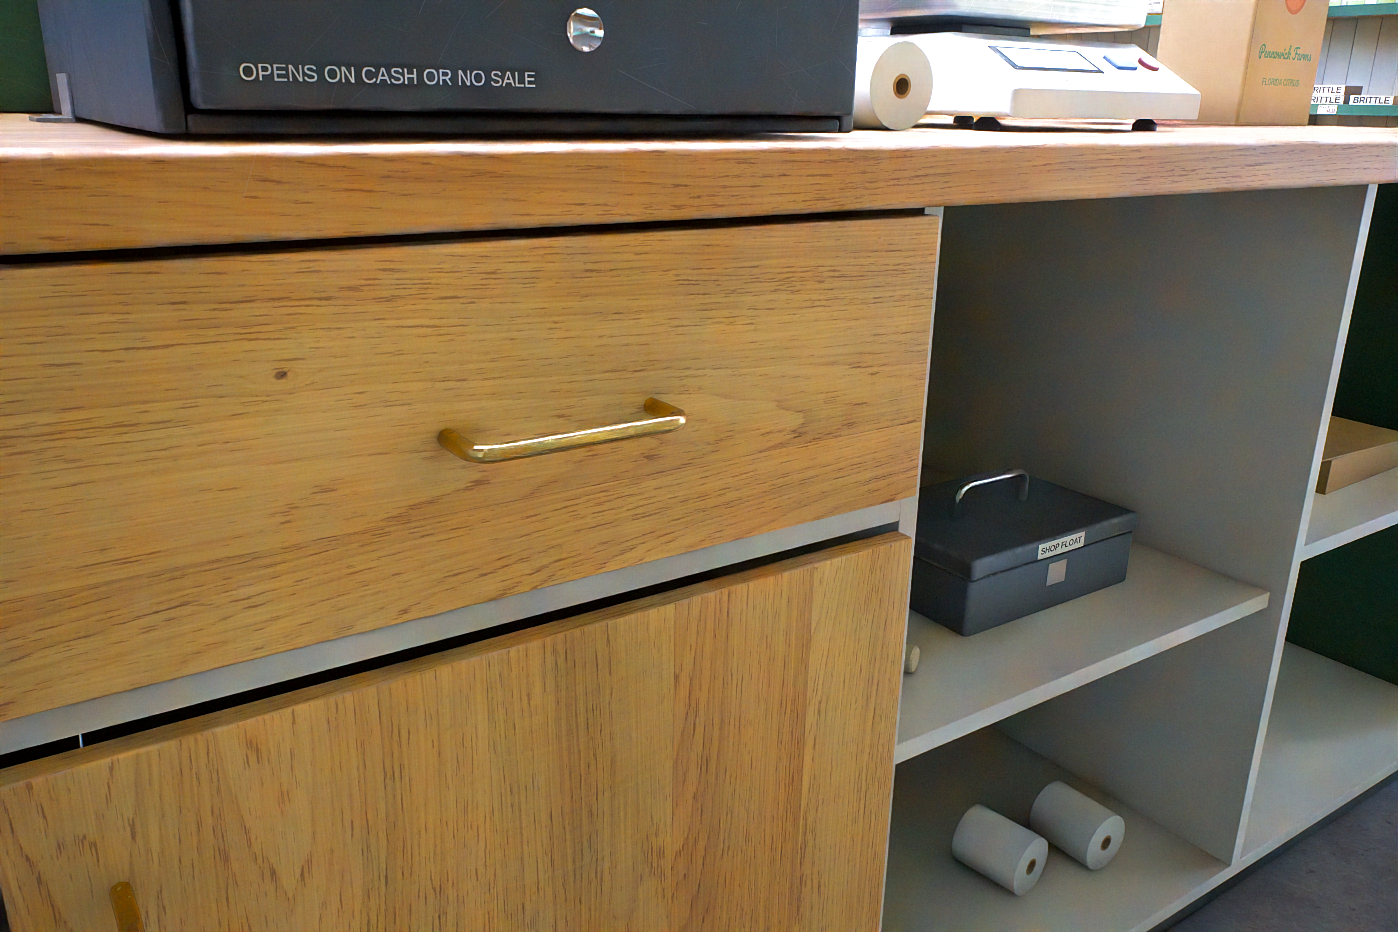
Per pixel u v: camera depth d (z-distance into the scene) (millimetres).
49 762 498
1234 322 1167
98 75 608
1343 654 1745
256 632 525
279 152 474
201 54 479
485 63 551
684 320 616
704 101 628
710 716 711
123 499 476
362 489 536
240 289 480
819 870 817
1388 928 1353
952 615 1065
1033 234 1360
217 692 542
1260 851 1313
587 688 648
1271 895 1406
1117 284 1275
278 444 507
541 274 559
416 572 565
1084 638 1062
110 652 490
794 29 649
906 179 680
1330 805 1398
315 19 501
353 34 512
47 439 453
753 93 645
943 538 1084
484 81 553
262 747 543
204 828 537
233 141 509
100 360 457
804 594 729
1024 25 1091
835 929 847
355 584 547
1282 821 1358
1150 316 1247
